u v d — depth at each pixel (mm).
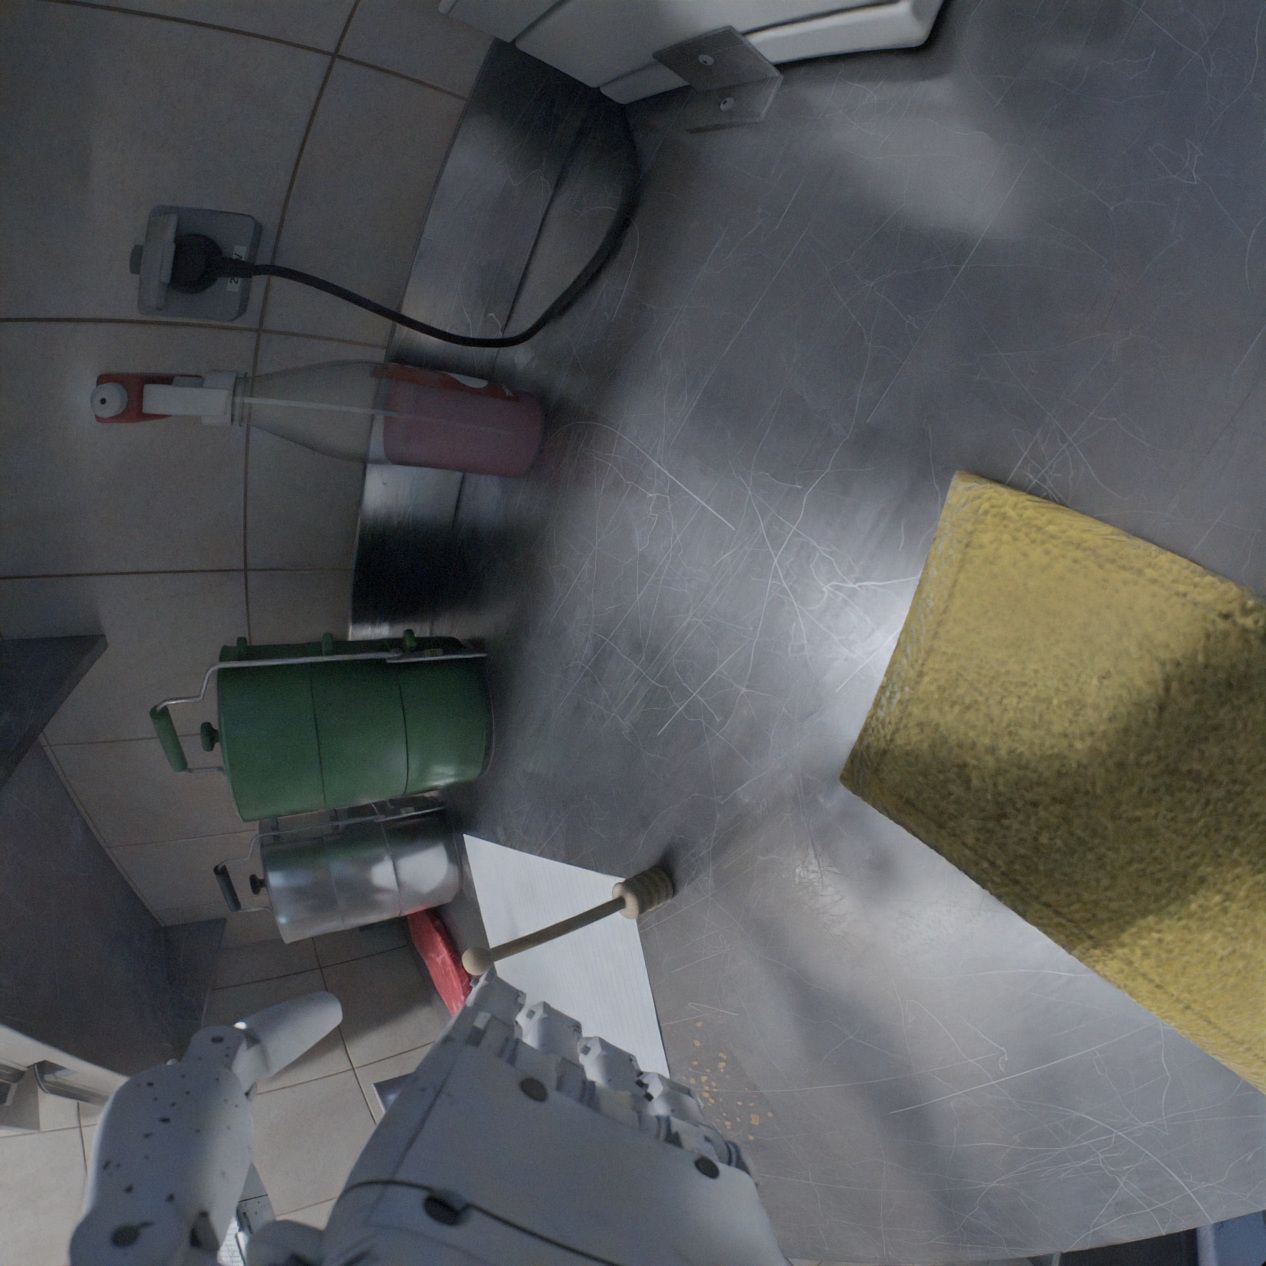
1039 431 104
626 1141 63
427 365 341
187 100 137
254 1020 72
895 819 130
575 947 311
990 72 79
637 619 245
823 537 165
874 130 119
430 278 298
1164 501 79
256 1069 64
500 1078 66
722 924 206
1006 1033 104
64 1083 220
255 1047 66
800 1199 155
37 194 114
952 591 115
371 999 740
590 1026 305
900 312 131
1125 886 74
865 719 155
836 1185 141
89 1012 246
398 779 340
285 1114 492
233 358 272
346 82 185
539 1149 51
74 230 145
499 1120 54
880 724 133
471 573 411
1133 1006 74
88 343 195
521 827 362
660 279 218
